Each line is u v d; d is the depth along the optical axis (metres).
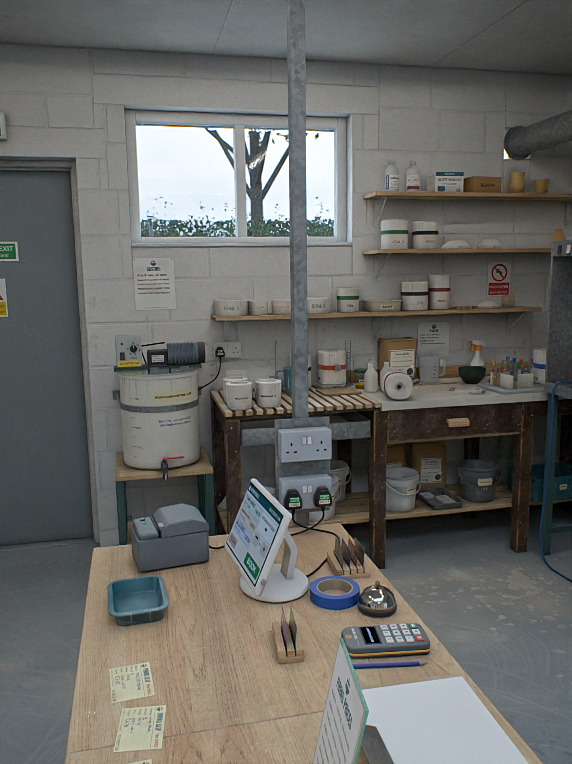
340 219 3.739
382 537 3.316
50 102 3.229
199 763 0.995
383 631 1.297
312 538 1.829
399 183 3.680
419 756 0.995
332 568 1.623
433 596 3.054
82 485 3.736
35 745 2.124
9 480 3.643
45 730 2.193
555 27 3.052
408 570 3.323
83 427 3.687
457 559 3.441
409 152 3.668
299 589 1.504
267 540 1.429
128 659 1.267
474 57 3.464
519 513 3.472
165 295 3.489
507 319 3.947
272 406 3.115
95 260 3.388
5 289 3.486
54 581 3.264
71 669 2.531
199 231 9.494
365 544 3.648
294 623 1.274
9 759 2.064
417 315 3.828
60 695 2.375
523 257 3.917
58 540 3.759
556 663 2.521
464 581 3.196
